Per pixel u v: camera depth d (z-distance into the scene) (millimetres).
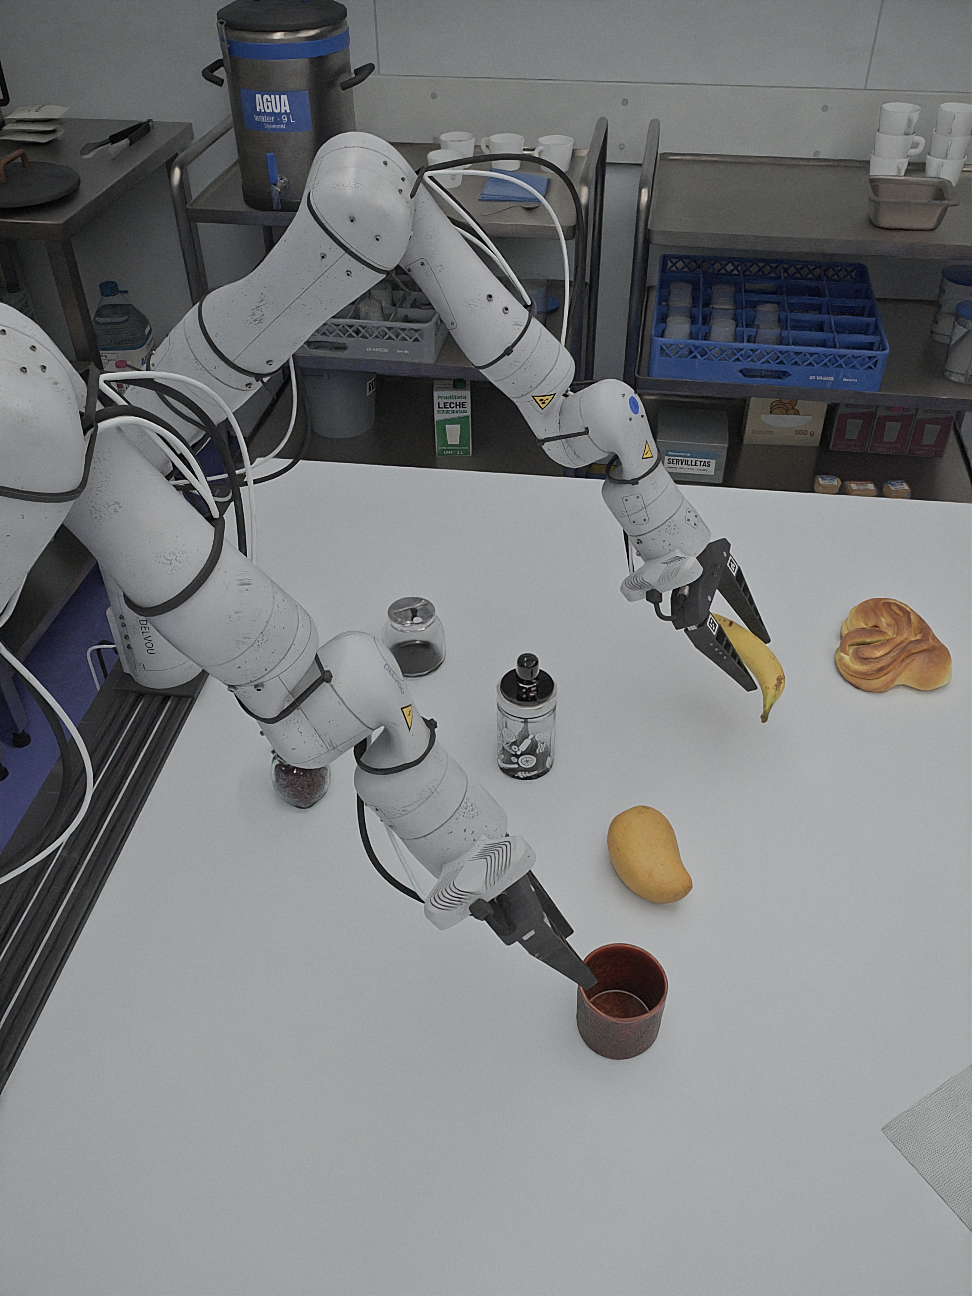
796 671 1362
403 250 888
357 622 1444
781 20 2439
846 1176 890
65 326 3240
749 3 2428
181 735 1286
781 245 2153
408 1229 862
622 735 1279
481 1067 965
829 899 1099
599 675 1360
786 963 1043
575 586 1500
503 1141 914
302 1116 933
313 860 1143
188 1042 986
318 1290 829
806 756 1250
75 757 1264
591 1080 955
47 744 2345
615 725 1292
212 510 631
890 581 1502
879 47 2442
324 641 1415
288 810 1196
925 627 1355
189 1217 870
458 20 2544
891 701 1319
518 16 2519
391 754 774
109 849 1130
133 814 1175
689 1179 889
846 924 1076
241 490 1696
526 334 983
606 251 2836
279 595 667
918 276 2749
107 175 2451
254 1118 932
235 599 631
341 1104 940
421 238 948
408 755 760
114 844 1136
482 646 1404
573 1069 963
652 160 2249
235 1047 982
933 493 2591
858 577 1509
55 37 2715
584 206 2168
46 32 2711
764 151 2601
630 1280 832
